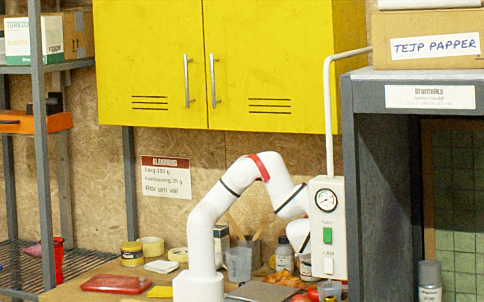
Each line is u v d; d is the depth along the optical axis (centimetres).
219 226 285.3
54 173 333.6
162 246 299.4
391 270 220.8
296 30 245.5
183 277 250.0
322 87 241.6
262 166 240.3
